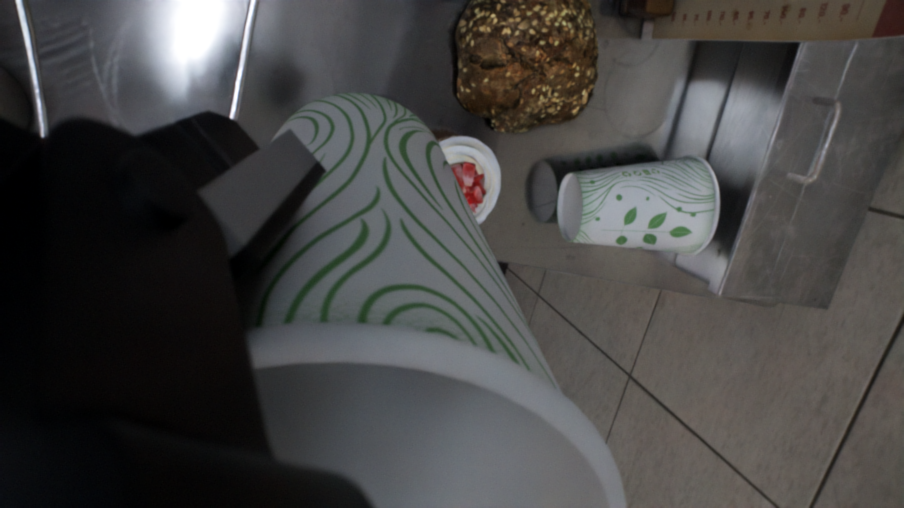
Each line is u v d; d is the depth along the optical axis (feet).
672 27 1.429
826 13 1.039
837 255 1.721
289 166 0.210
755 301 1.986
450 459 0.408
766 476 2.032
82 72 1.155
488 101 1.382
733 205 1.612
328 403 0.461
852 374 1.809
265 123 1.298
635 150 1.634
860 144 1.606
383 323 0.200
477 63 1.338
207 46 1.213
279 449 0.414
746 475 2.108
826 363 1.892
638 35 1.524
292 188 0.198
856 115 1.566
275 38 1.250
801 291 1.724
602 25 1.482
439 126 1.428
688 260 1.749
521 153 1.523
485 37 1.299
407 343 0.183
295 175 0.209
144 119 1.218
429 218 0.301
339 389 0.473
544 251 1.645
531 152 1.531
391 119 0.446
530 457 0.345
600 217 1.448
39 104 0.529
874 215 1.817
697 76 1.623
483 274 0.283
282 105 1.298
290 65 1.277
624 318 2.865
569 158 1.574
